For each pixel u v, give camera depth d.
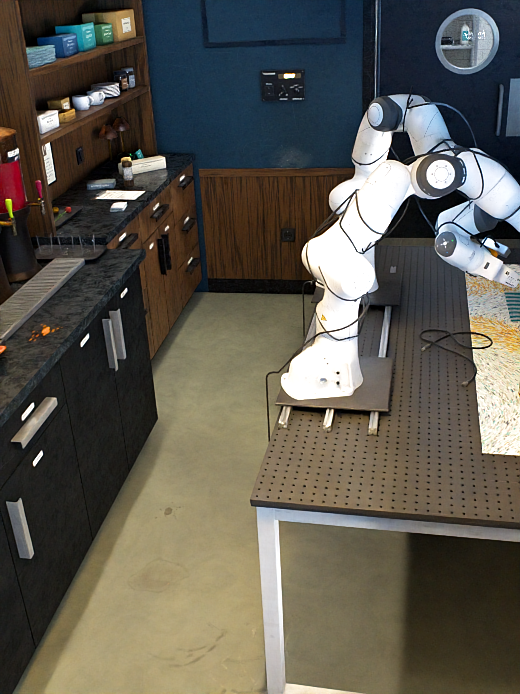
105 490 2.857
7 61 2.988
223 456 3.376
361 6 4.153
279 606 1.863
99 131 4.411
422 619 2.488
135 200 3.763
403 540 2.833
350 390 2.045
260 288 5.002
